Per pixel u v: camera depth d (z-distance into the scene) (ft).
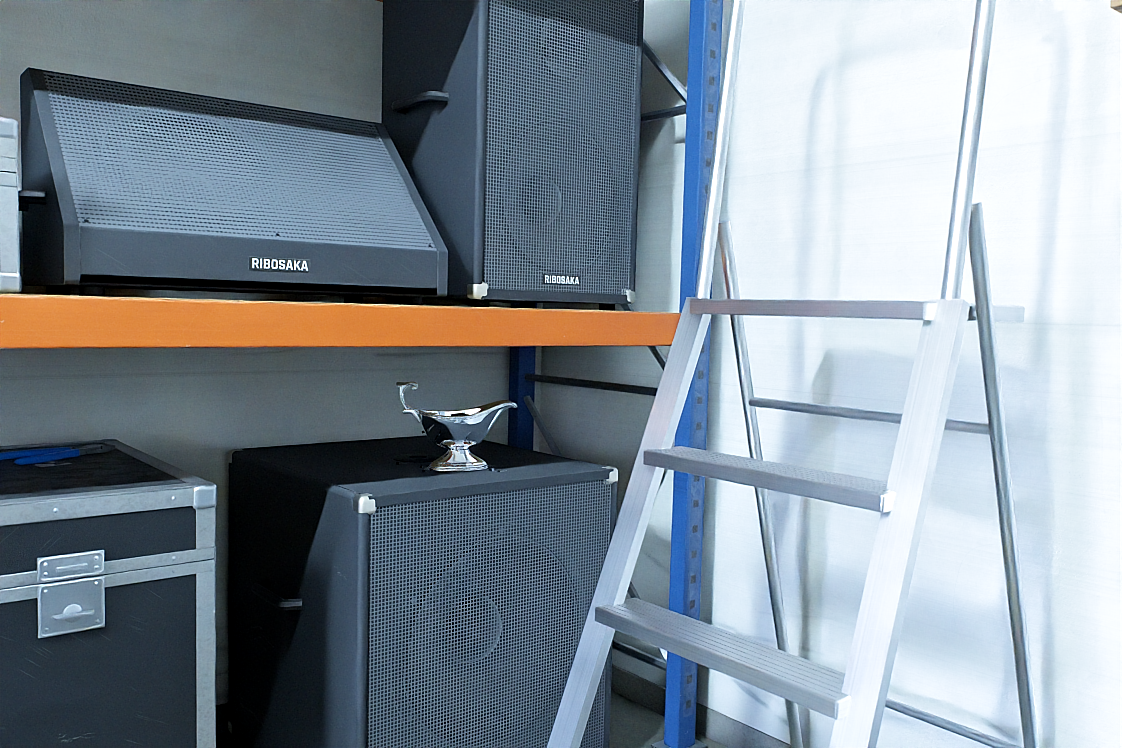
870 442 5.335
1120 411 4.328
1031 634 4.668
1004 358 4.734
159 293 5.752
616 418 6.969
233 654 6.017
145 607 4.059
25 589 3.756
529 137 5.489
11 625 3.741
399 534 4.770
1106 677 4.406
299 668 5.230
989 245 4.778
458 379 7.159
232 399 6.083
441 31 5.425
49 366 5.404
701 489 6.044
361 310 4.455
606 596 4.499
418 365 6.931
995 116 4.736
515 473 5.408
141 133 4.527
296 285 4.548
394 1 5.809
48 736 3.856
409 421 6.918
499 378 7.398
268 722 5.598
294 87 6.187
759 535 5.967
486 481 5.133
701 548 6.089
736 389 6.079
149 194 4.275
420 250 4.951
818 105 5.541
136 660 4.052
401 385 5.349
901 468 3.596
